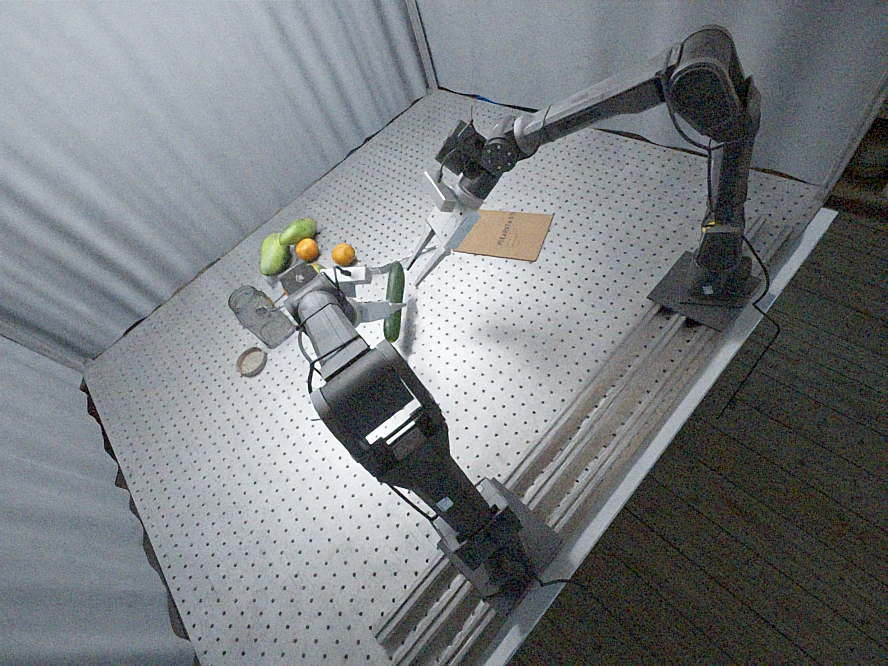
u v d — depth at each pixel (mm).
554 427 725
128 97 966
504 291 936
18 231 950
